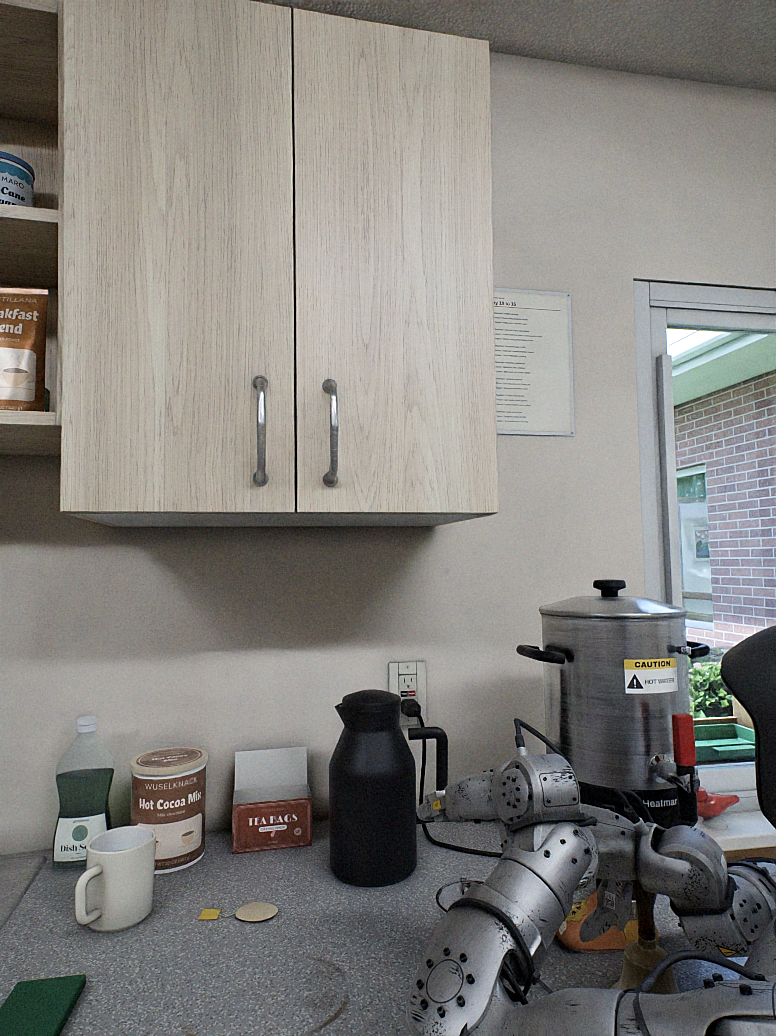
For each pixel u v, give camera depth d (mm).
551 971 731
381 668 1197
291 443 869
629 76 1397
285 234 887
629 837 626
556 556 1286
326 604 1184
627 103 1391
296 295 885
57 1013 663
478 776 610
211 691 1132
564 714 915
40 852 1052
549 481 1294
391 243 918
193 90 875
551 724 944
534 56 1347
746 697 443
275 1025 654
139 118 857
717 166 1428
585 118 1368
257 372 866
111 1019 669
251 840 1032
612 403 1336
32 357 908
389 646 1203
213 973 736
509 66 1339
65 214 829
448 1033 414
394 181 926
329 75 916
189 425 842
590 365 1331
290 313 881
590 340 1335
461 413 922
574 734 900
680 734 807
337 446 838
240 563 1157
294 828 1046
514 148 1329
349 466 883
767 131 1460
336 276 898
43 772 1070
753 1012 340
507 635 1253
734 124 1444
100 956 773
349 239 906
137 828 900
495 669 1243
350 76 923
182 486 835
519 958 456
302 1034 641
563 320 1321
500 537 1264
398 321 912
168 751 1063
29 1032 639
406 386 908
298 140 900
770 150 1459
